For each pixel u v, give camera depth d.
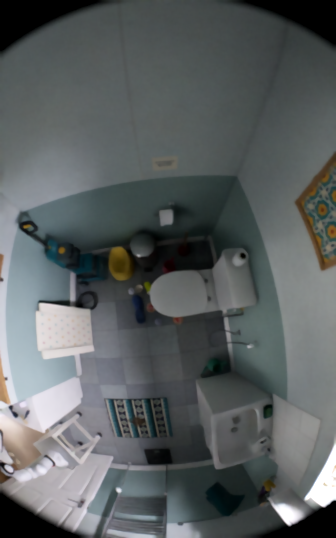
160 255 1.923
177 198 1.229
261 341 0.980
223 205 1.366
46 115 0.405
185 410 1.438
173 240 1.883
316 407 0.399
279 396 0.705
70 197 0.996
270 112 0.480
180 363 1.597
